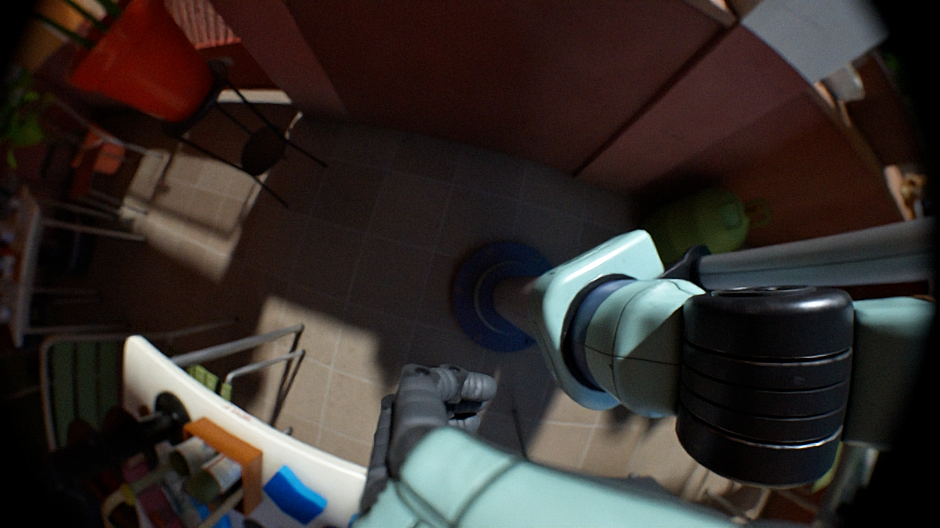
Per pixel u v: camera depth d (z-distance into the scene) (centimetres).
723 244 66.5
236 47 83.9
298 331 100.1
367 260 109.2
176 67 35.4
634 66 50.6
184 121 47.2
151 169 118.9
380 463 5.2
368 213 112.7
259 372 99.7
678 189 94.4
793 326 6.6
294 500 25.8
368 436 96.0
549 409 98.5
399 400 6.2
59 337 25.0
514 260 104.8
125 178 118.5
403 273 108.4
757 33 24.5
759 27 23.2
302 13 55.1
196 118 47.2
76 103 100.9
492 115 91.6
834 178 38.9
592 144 89.6
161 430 24.4
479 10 49.7
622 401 18.8
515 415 93.6
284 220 112.1
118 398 90.2
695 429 10.3
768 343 7.5
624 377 18.6
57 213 108.0
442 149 117.9
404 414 5.1
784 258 15.5
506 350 98.8
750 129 47.9
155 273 106.7
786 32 20.1
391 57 71.8
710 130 54.6
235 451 26.4
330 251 109.8
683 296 18.5
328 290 106.9
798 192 55.3
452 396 8.6
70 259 88.1
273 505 27.4
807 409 5.1
